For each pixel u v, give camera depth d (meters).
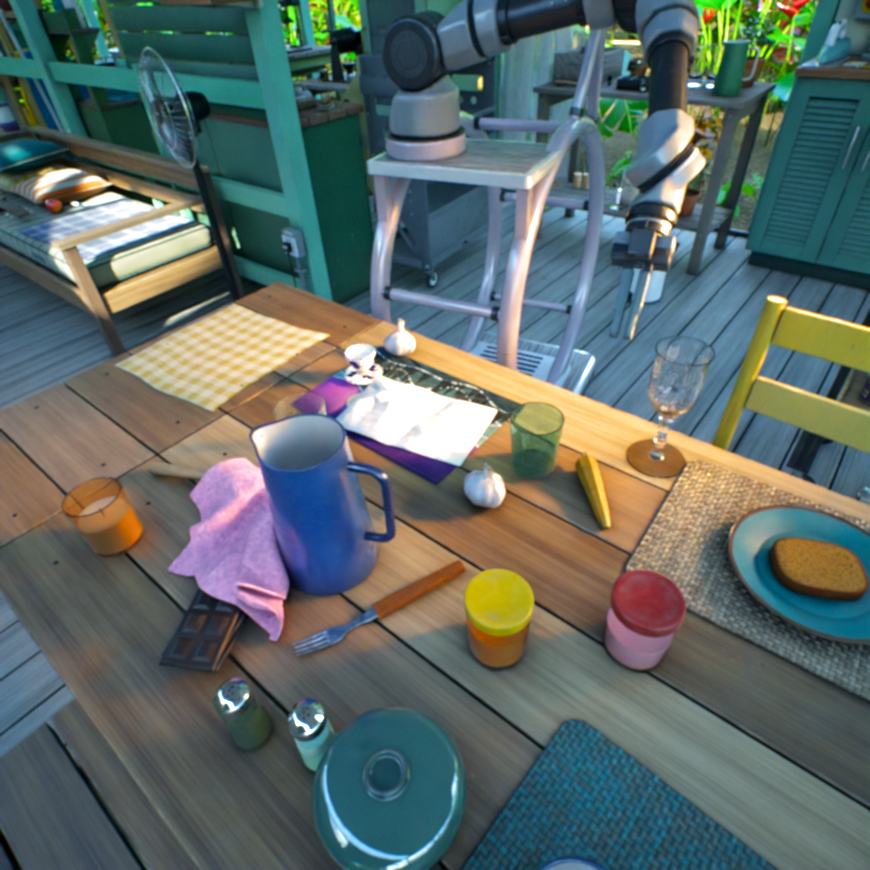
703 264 3.044
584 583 0.684
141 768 0.548
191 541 0.759
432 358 1.089
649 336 2.508
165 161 2.679
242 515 0.773
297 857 0.487
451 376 1.036
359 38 3.976
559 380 1.818
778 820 0.490
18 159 3.152
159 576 0.724
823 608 0.632
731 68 2.451
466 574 0.702
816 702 0.564
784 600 0.641
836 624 0.613
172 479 0.863
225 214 2.922
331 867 0.480
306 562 0.653
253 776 0.538
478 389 1.000
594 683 0.590
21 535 0.793
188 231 2.690
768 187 2.735
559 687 0.588
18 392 2.416
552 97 3.017
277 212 2.491
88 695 0.607
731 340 2.449
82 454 0.920
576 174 3.401
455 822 0.443
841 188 2.558
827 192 2.598
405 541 0.747
